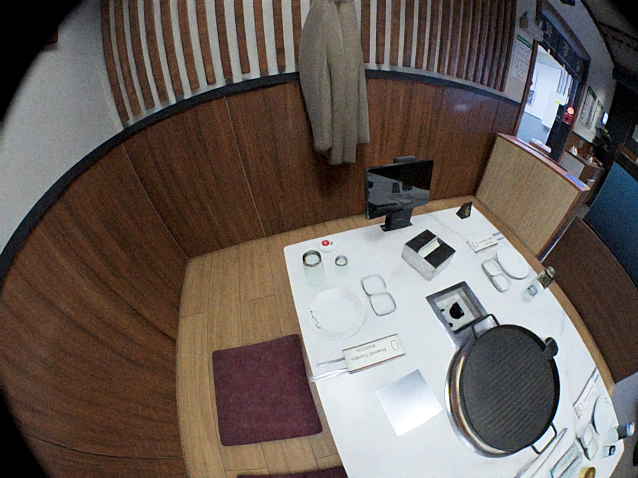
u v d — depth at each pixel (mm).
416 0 480
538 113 2473
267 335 874
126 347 469
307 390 702
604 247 619
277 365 749
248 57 560
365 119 778
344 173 1153
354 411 406
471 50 692
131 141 564
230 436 548
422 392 422
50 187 181
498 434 294
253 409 627
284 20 484
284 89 724
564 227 993
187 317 906
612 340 548
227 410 610
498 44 646
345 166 1121
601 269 654
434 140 1149
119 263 540
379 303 585
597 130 1453
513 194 1227
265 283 1057
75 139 251
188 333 849
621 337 482
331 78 622
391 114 958
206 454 500
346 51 547
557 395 309
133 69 347
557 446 241
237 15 389
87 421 164
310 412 642
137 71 356
